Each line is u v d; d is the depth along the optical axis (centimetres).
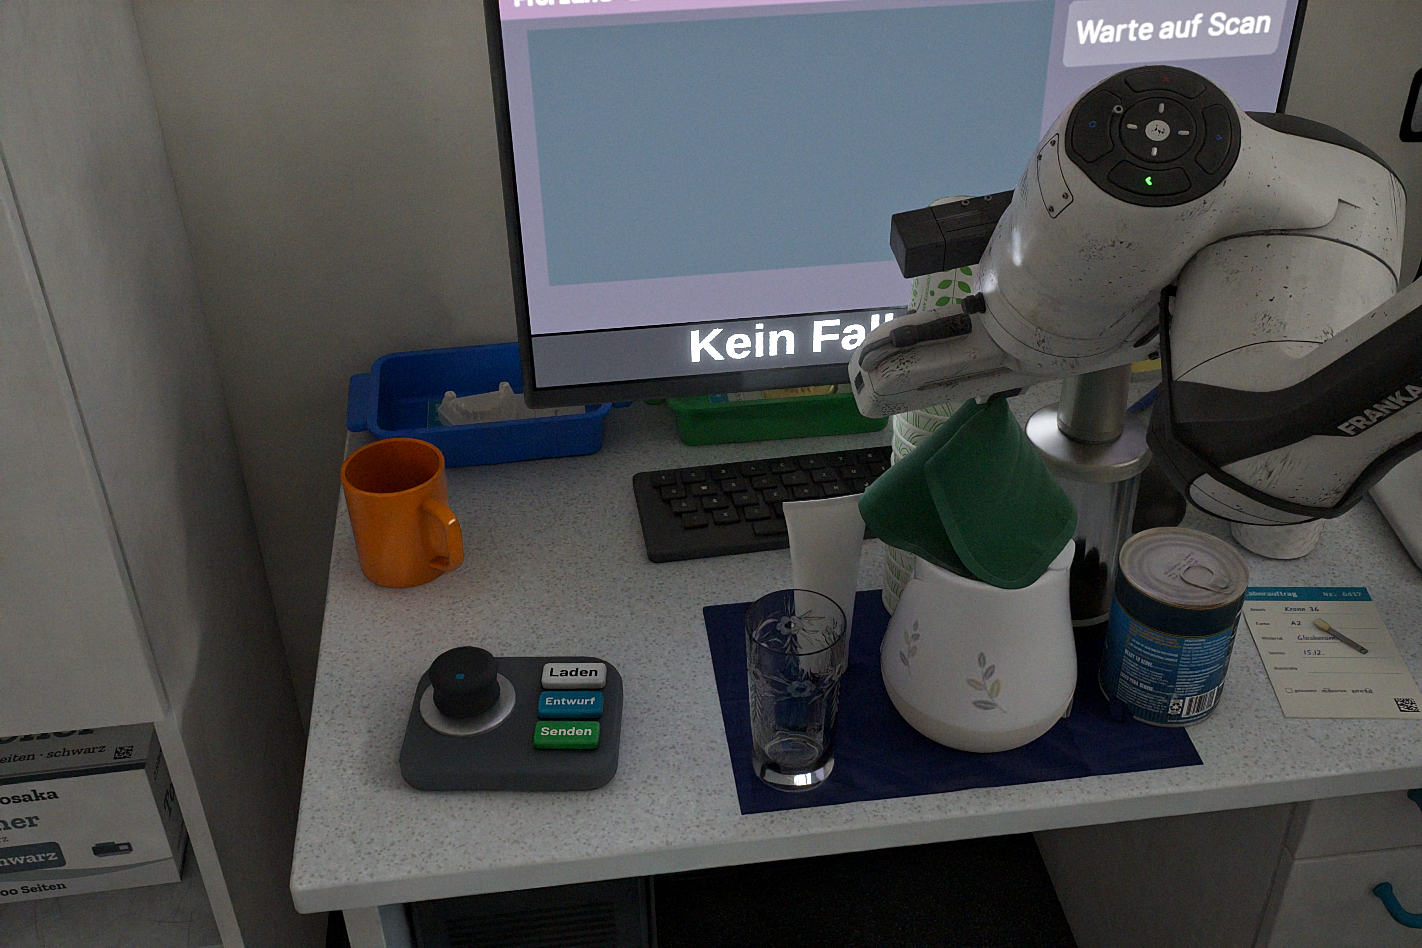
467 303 143.9
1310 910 120.1
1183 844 137.6
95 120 111.1
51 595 108.1
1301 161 65.9
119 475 109.3
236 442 149.3
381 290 142.0
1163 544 106.9
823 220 105.6
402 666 114.2
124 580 108.8
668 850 99.4
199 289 139.5
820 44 98.4
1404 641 114.5
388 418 139.5
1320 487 64.8
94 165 109.8
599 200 102.6
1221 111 63.8
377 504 116.6
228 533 142.4
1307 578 120.9
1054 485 100.9
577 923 120.6
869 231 106.6
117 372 111.1
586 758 102.9
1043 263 69.9
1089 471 105.9
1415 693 109.7
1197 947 136.4
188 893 140.6
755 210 104.5
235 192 134.7
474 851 99.2
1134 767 104.2
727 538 124.8
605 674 108.9
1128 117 64.2
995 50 100.2
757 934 185.6
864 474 131.4
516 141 99.5
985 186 105.8
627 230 104.2
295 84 129.9
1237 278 66.8
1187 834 136.4
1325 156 66.8
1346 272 65.7
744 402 134.8
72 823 135.6
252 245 137.8
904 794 102.5
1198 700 106.1
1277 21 101.6
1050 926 185.8
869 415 87.6
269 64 128.7
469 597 120.8
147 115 126.1
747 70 98.8
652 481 131.1
